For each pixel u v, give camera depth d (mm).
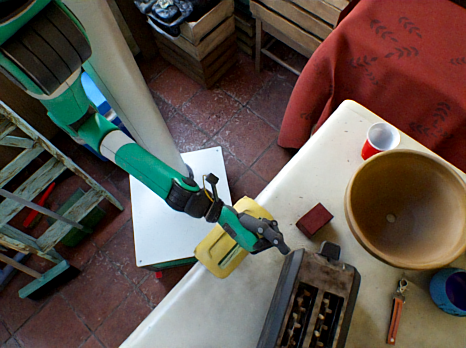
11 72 445
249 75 2143
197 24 1660
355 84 1186
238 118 2037
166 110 2094
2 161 1909
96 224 1859
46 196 1868
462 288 789
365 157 912
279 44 2216
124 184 1935
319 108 1440
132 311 1683
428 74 958
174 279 1725
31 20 431
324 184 913
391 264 716
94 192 1735
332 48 1099
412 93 1027
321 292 649
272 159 1925
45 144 1379
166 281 1724
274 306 701
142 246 1494
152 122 1039
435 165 793
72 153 2033
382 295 803
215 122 2038
